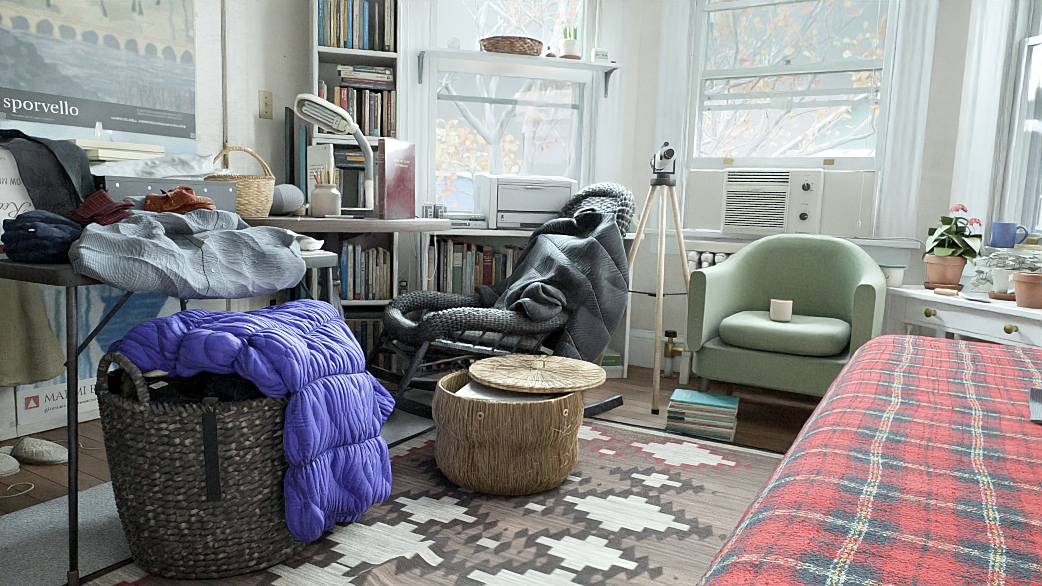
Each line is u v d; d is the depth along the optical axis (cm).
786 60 328.9
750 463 230.3
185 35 267.0
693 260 329.9
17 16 219.4
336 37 308.3
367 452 158.9
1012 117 271.0
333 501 153.0
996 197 274.8
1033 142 275.4
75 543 144.1
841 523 55.0
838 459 69.4
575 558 164.3
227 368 143.1
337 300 259.6
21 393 230.1
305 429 143.4
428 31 329.2
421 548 162.7
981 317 237.5
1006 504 59.9
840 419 83.7
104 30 241.7
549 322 253.6
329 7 294.5
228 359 140.7
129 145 200.5
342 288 310.2
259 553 152.5
